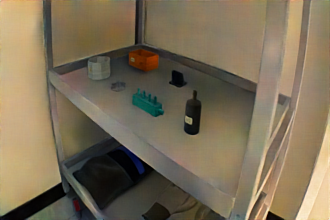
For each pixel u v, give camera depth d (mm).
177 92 658
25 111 750
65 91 611
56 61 818
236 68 875
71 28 835
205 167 398
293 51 699
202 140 468
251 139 264
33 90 762
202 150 440
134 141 427
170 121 523
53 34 777
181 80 694
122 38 1062
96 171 735
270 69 230
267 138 252
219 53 912
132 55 813
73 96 577
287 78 737
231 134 492
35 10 687
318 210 719
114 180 740
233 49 865
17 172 759
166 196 748
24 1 639
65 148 945
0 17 577
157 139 461
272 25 216
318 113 673
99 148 945
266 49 228
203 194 339
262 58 234
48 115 842
